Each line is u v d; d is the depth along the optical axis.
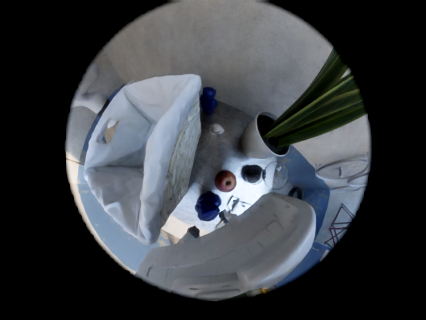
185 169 0.168
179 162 0.124
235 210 0.225
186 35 0.083
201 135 0.288
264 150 0.170
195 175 0.244
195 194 0.225
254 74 0.184
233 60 0.164
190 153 0.184
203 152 0.271
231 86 0.269
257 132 0.168
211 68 0.217
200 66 0.217
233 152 0.288
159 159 0.055
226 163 0.272
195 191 0.228
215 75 0.244
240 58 0.149
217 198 0.170
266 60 0.120
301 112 0.073
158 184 0.054
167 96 0.117
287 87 0.158
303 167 0.479
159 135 0.055
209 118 0.316
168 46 0.118
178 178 0.124
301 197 1.001
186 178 0.198
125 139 0.136
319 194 0.616
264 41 0.066
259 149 0.183
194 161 0.257
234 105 0.359
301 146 0.329
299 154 0.392
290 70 0.103
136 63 0.161
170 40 0.092
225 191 0.189
